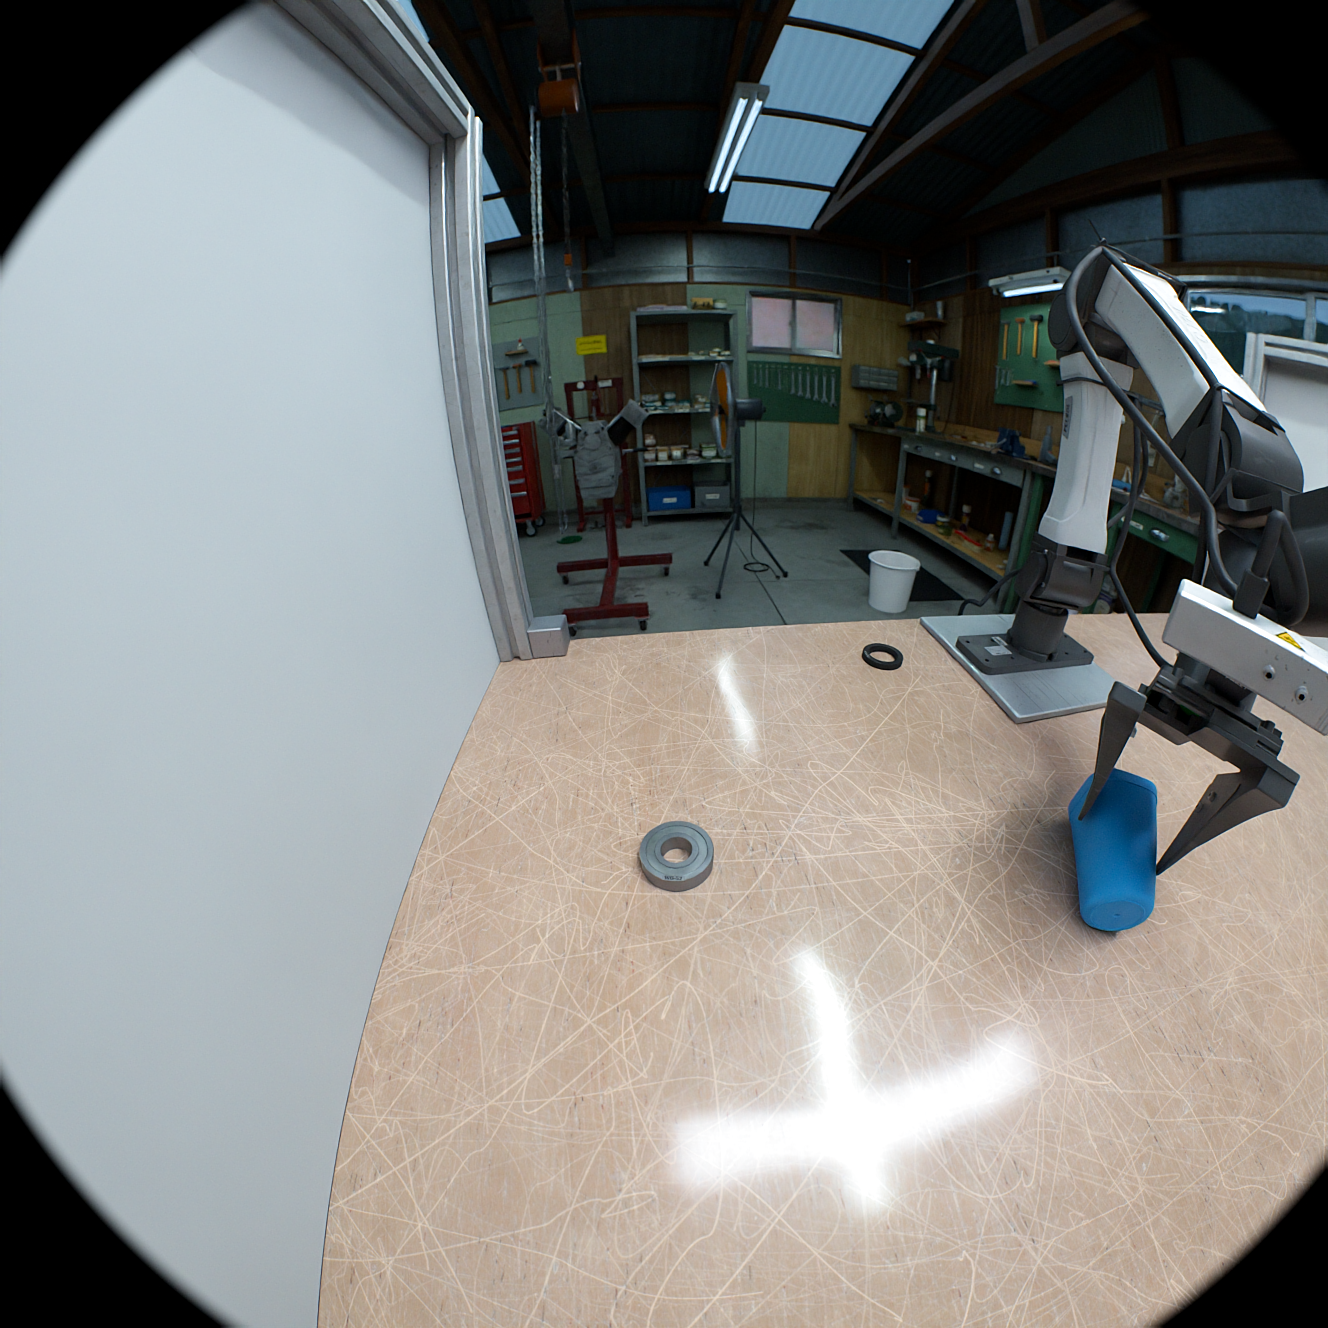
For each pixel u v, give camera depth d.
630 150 1.787
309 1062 0.116
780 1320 0.058
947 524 2.964
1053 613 0.398
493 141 1.466
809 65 1.011
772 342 3.328
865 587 2.509
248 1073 0.081
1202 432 0.133
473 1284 0.063
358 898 0.197
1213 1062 0.087
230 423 0.116
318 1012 0.137
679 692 0.434
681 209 2.551
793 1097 0.152
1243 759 0.116
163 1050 0.051
